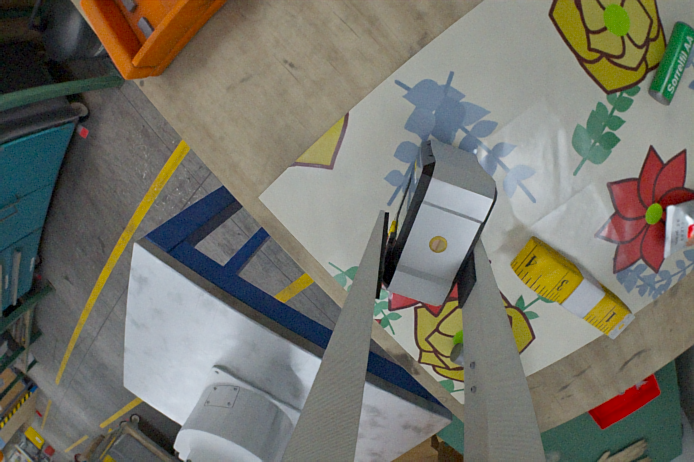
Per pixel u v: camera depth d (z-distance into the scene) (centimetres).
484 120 15.9
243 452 29.0
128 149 122.9
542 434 63.4
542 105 15.0
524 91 14.9
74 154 129.5
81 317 185.3
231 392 33.8
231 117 18.2
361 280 12.1
